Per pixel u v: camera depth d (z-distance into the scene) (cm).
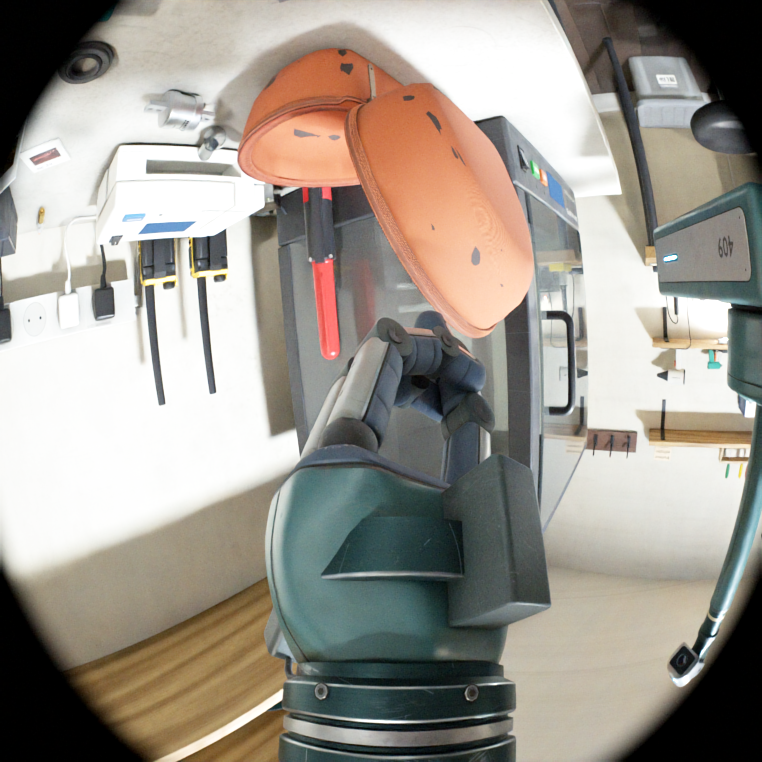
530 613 6.6
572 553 202.7
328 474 8.8
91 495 44.3
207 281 61.5
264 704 40.0
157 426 54.6
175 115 22.2
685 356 148.7
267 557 8.8
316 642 7.0
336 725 5.6
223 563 63.3
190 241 50.9
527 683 131.3
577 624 157.9
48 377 39.1
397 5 17.9
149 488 52.9
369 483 8.6
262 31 18.5
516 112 34.4
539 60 23.6
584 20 91.2
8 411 32.9
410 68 26.3
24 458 34.9
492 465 8.0
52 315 37.1
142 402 52.5
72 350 42.5
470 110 34.6
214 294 62.7
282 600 7.7
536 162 43.2
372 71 22.8
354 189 49.3
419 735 5.2
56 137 19.1
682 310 146.7
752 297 16.3
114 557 46.2
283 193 57.7
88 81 14.8
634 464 173.9
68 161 24.0
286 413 75.9
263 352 71.4
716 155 113.2
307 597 7.5
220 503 63.7
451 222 19.2
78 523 41.7
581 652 138.4
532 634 161.6
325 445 9.8
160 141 29.5
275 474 73.6
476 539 7.5
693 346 131.8
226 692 40.6
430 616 7.0
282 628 7.9
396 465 9.6
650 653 116.9
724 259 20.0
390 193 19.1
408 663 6.5
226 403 65.2
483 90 30.1
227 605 61.0
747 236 15.6
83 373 44.2
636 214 154.3
